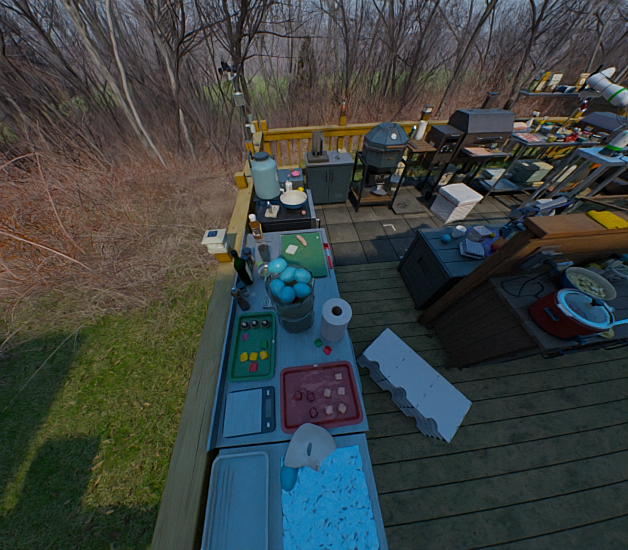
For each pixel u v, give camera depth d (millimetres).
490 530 1063
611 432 1297
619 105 1872
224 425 698
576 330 818
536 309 944
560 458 1233
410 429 1368
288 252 1233
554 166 3015
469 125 2280
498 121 2284
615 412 1365
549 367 1576
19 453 1592
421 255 1791
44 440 1648
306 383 791
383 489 1189
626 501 1090
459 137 2370
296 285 658
